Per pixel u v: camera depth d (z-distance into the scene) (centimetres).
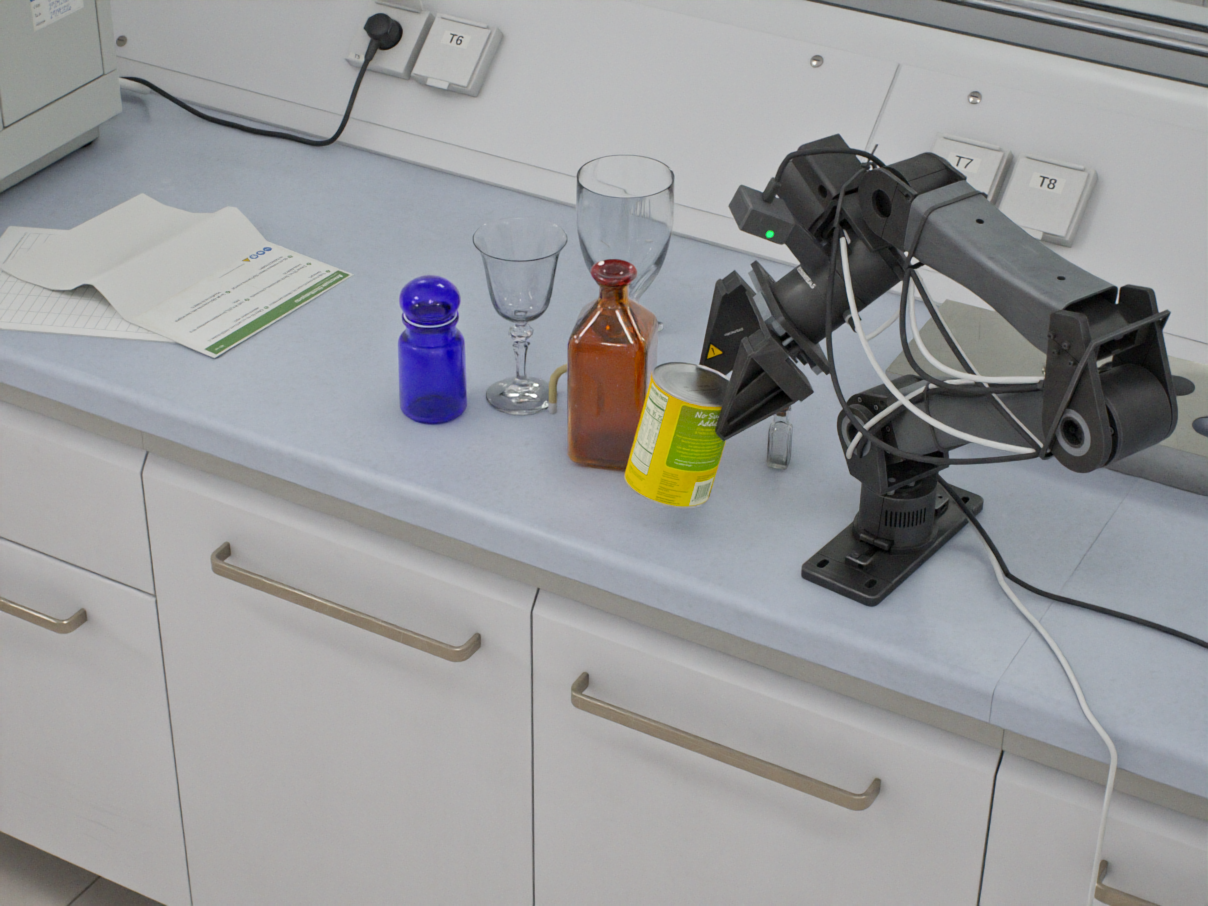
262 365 226.5
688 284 240.9
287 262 243.3
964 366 180.6
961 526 204.3
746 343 190.5
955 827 200.3
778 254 245.0
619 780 218.7
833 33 250.6
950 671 188.2
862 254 190.5
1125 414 171.4
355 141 266.8
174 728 249.9
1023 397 178.4
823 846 209.4
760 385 193.7
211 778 250.9
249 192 257.3
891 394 192.7
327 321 233.8
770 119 249.8
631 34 258.7
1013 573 199.1
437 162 262.3
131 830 263.3
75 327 231.9
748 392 193.9
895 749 199.5
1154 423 173.0
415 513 210.0
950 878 203.5
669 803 216.8
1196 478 208.5
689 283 241.1
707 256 246.0
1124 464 211.3
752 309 198.6
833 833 208.0
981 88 242.8
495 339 231.1
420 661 224.7
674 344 230.7
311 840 247.3
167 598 239.7
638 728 209.2
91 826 266.9
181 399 221.2
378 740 233.7
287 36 274.1
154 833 261.3
